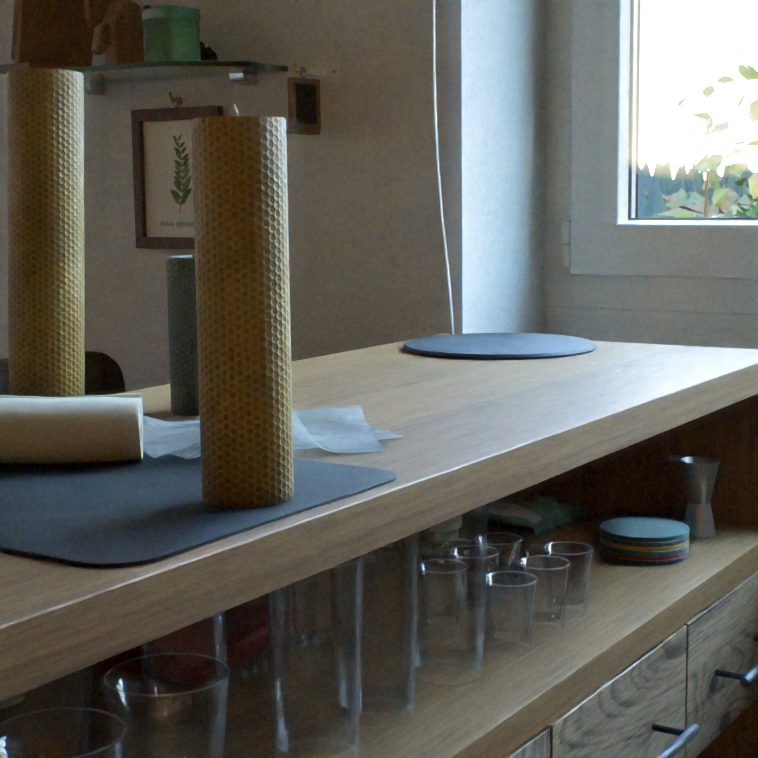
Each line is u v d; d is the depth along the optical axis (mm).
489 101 1891
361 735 1016
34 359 1110
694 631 1386
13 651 624
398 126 1884
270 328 820
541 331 2070
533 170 2015
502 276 1955
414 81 1862
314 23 1938
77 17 2077
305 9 1943
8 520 806
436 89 1846
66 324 1116
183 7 1870
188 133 2072
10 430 946
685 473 1577
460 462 974
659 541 1460
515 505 1621
